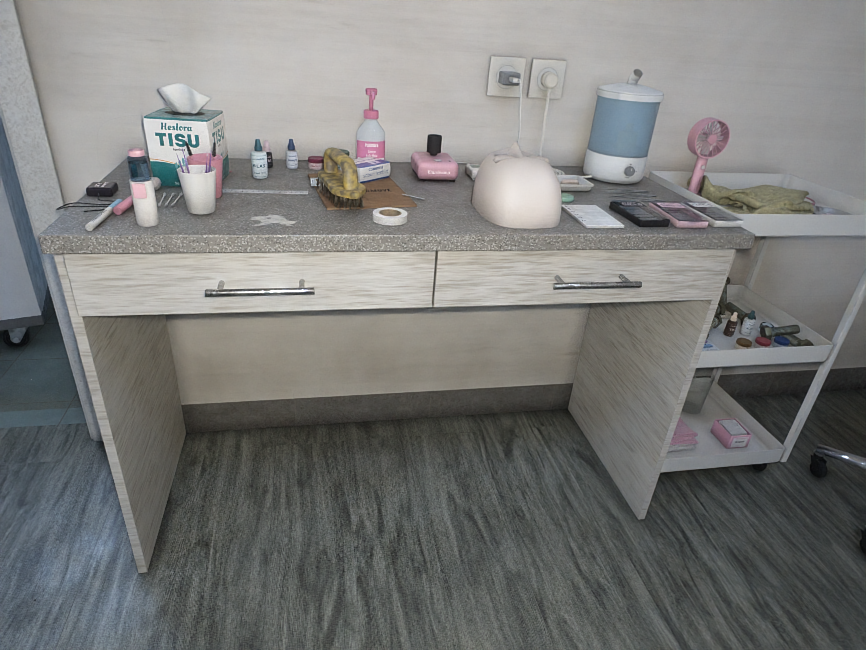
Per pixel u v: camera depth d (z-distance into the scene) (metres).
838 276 1.808
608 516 1.470
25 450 1.538
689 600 1.270
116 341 1.098
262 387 1.615
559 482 1.566
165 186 1.082
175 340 1.497
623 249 1.029
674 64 1.389
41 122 1.192
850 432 1.855
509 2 1.256
